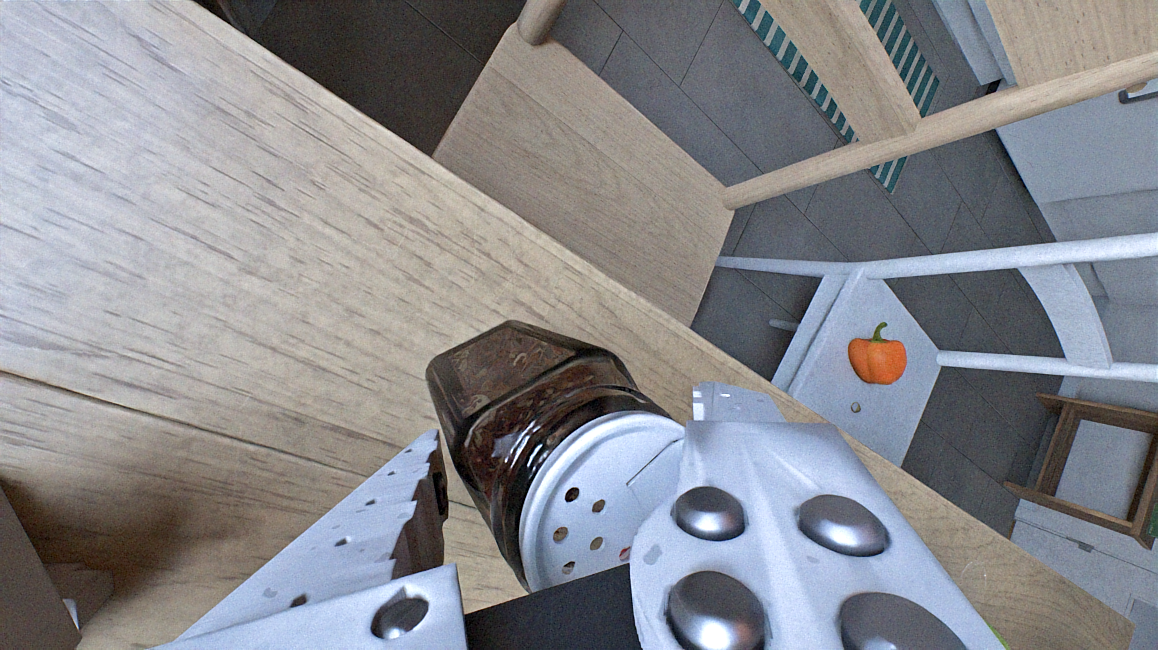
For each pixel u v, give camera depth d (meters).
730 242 1.178
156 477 0.120
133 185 0.112
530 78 0.441
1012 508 2.252
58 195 0.106
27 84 0.102
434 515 0.072
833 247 1.374
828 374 0.714
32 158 0.103
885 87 0.351
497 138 0.433
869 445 0.792
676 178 0.535
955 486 1.936
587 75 0.468
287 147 0.125
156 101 0.112
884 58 0.341
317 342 0.134
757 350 1.272
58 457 0.111
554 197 0.467
